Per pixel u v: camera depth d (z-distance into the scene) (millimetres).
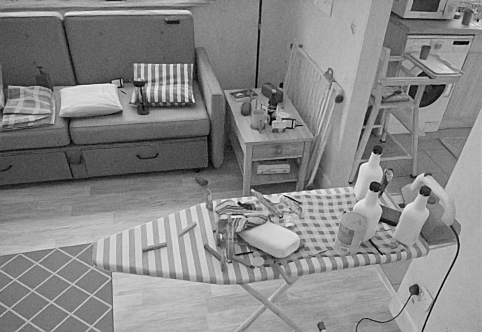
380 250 1215
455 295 1643
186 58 3025
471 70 3289
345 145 2545
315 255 1182
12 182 2623
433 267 1765
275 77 3545
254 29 3223
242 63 3390
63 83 2922
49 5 2747
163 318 2033
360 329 2060
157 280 2207
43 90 2665
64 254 2292
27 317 1976
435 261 1746
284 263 1151
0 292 2073
